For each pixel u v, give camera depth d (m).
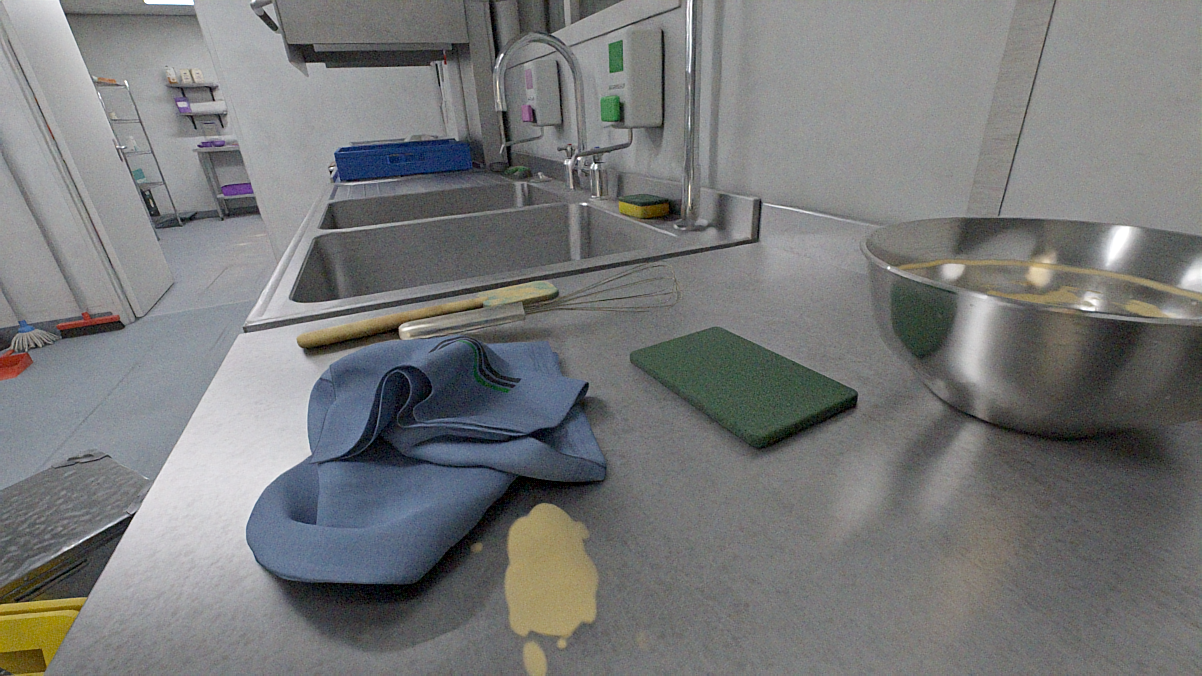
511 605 0.224
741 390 0.365
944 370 0.302
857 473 0.292
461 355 0.347
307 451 0.339
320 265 0.949
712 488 0.287
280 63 3.081
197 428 0.372
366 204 1.449
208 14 2.877
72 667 0.209
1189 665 0.188
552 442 0.323
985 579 0.225
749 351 0.421
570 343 0.475
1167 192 0.377
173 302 3.600
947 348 0.292
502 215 1.134
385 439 0.324
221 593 0.239
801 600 0.220
